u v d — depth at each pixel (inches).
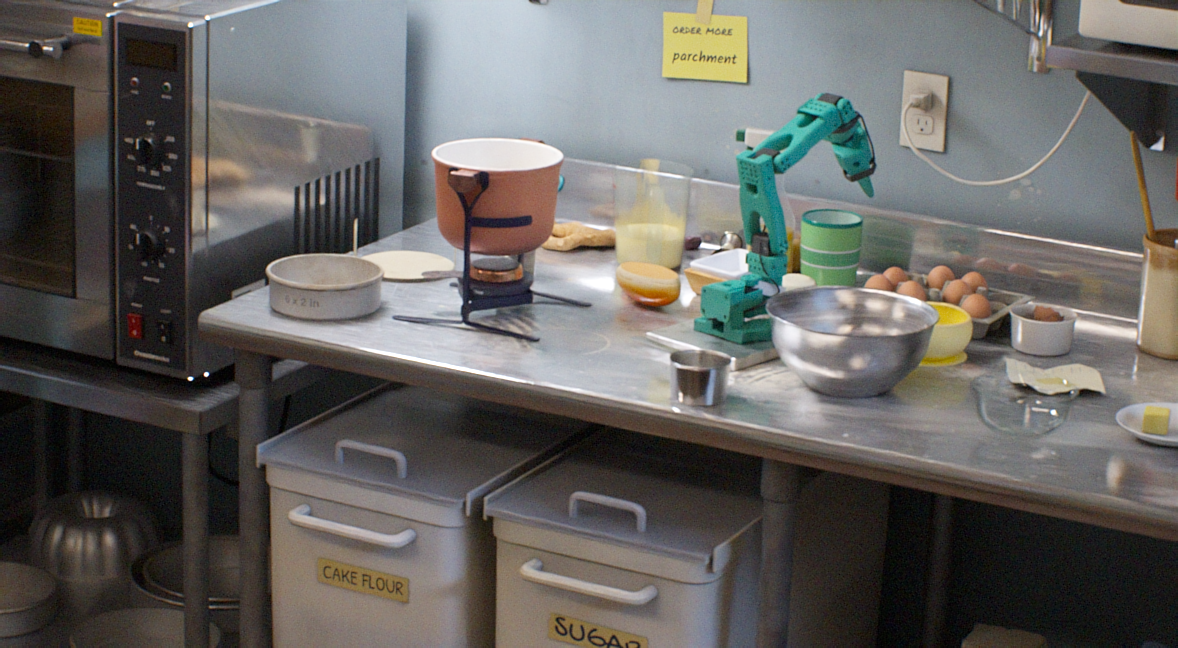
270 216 163.96
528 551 147.24
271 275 152.73
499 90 176.01
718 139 169.64
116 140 157.93
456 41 176.63
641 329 152.67
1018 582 167.23
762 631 142.71
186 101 154.97
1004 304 155.48
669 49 169.62
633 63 171.12
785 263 150.45
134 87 156.40
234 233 160.91
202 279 158.81
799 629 155.79
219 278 160.32
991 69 160.33
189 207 156.66
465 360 146.24
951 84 161.71
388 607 152.52
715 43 168.13
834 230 158.90
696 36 168.61
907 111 163.15
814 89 165.87
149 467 196.74
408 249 166.36
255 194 162.16
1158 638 163.78
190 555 162.18
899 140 164.09
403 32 173.73
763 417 139.21
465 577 150.75
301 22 163.35
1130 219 158.52
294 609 155.67
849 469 135.94
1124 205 158.49
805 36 165.32
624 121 172.37
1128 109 151.04
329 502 152.62
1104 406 142.79
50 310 162.91
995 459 134.43
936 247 162.67
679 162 171.26
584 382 143.48
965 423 139.43
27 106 181.76
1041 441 137.20
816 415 139.80
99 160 158.54
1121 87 149.18
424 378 146.32
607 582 145.40
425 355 146.80
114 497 190.58
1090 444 137.01
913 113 163.01
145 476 197.11
